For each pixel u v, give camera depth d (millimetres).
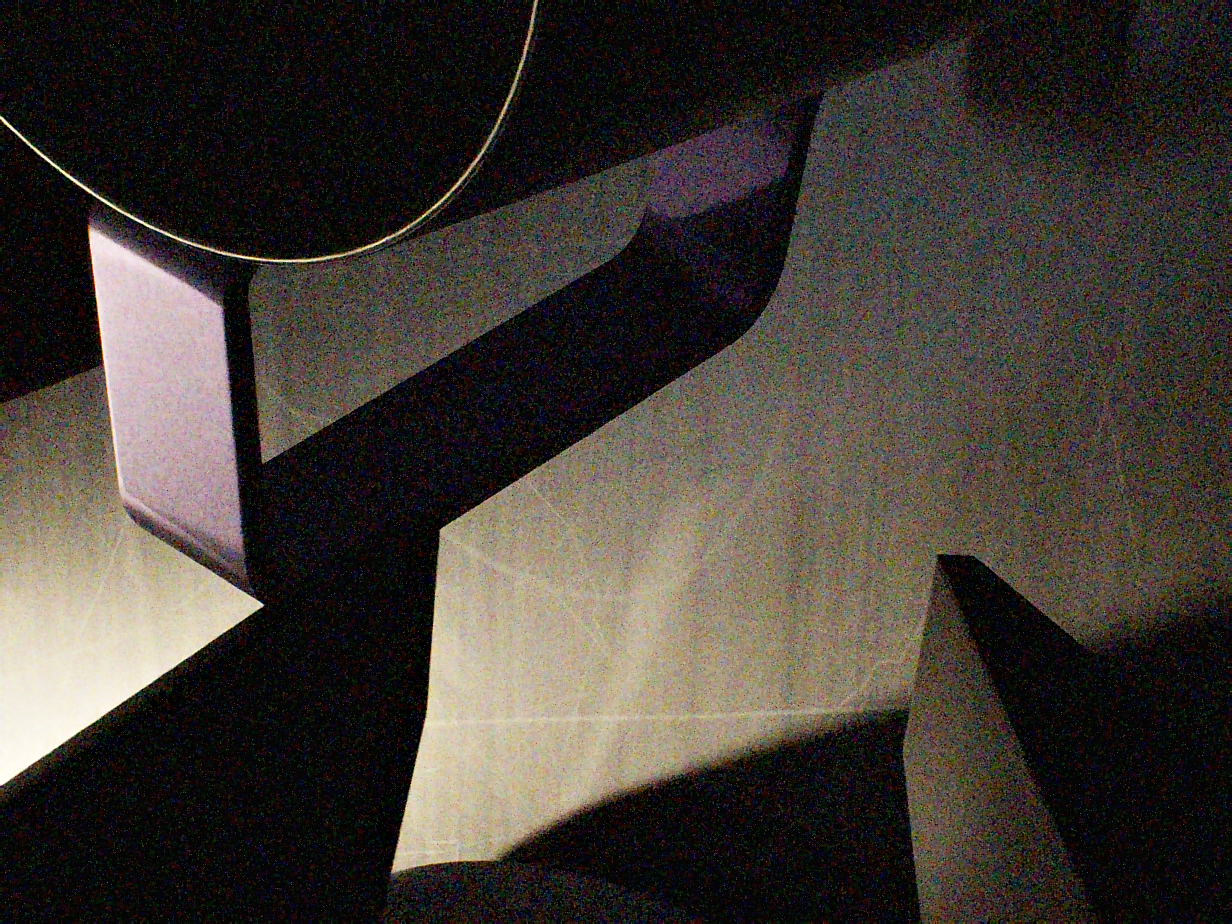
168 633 415
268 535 274
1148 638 323
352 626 131
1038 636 135
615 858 379
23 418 419
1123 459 318
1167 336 311
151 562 412
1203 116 301
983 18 259
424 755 393
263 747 121
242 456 254
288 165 251
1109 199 310
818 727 353
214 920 110
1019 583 331
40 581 427
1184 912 115
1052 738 127
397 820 141
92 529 417
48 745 437
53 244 332
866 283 330
